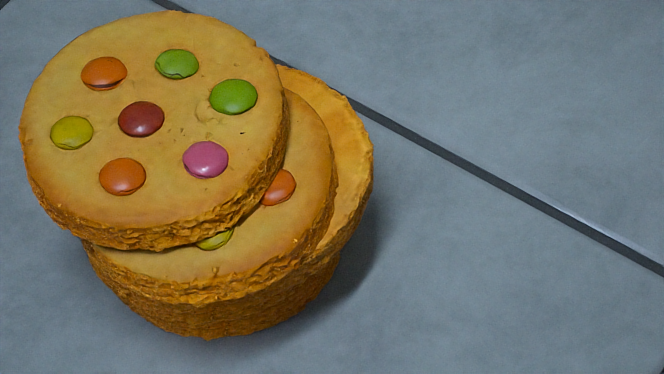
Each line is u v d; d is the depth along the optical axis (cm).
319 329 65.5
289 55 72.5
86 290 67.5
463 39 72.1
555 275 65.7
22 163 71.0
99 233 59.5
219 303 63.3
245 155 59.9
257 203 60.3
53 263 68.3
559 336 64.4
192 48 62.3
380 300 65.9
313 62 72.2
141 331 66.2
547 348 64.2
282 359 65.0
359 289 66.3
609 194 67.4
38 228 69.2
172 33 62.8
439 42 72.1
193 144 60.0
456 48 71.9
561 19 72.1
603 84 70.2
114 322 66.6
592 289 65.3
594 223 66.8
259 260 59.8
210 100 61.0
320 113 64.2
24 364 66.0
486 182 68.3
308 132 62.2
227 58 62.0
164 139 60.4
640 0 72.2
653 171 67.8
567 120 69.4
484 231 67.1
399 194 68.4
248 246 60.0
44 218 69.4
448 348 64.6
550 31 71.8
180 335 66.0
